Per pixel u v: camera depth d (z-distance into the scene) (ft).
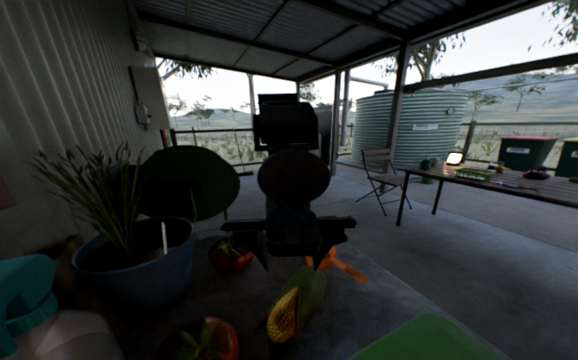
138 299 0.934
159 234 1.202
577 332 3.008
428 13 5.826
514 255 4.729
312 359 0.807
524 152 10.322
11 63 1.235
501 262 4.510
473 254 4.799
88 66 2.294
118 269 0.914
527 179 4.358
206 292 1.145
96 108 2.260
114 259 0.984
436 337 0.645
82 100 1.991
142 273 0.860
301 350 0.840
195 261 1.409
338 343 0.863
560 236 5.440
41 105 1.376
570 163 9.154
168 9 6.357
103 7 3.393
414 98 10.865
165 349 0.734
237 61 10.619
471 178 4.405
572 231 5.662
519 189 3.767
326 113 11.366
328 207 7.665
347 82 10.439
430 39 6.745
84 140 1.888
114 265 0.941
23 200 1.063
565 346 2.829
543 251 4.845
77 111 1.834
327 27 6.844
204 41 8.598
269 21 6.713
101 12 3.228
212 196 2.622
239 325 0.952
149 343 0.882
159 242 1.119
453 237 5.512
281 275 1.259
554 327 3.088
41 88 1.477
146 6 6.292
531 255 4.714
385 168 8.585
